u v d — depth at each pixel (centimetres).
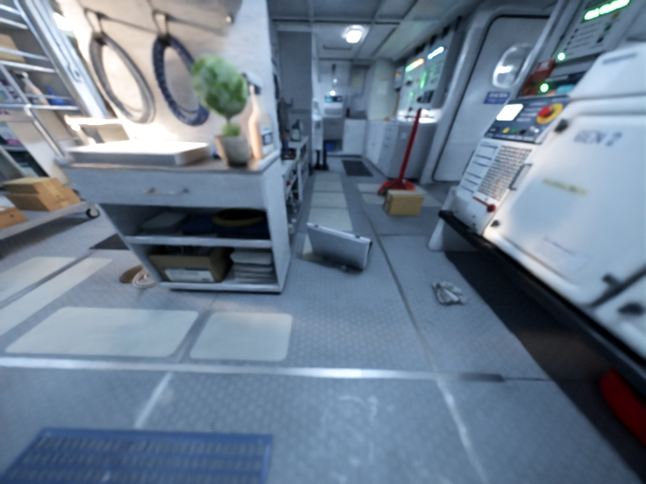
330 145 459.4
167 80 71.5
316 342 82.9
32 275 112.0
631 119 50.5
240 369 73.2
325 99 409.7
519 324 92.7
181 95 74.1
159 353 77.4
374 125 384.3
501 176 95.8
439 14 203.9
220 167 63.6
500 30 195.6
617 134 52.5
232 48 65.9
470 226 106.9
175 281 102.4
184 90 73.2
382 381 71.2
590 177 57.6
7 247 134.2
